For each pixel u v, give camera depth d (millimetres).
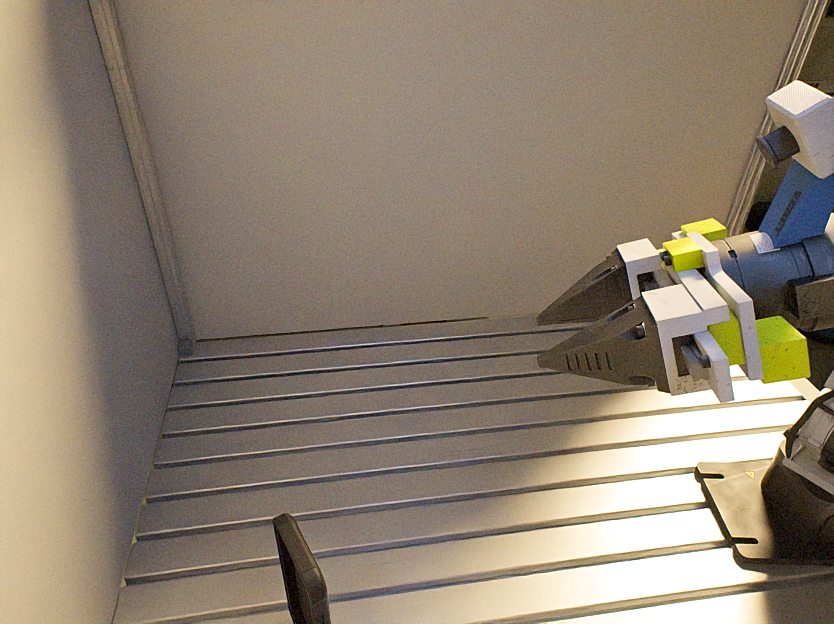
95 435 569
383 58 740
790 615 598
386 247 891
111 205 660
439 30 732
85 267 576
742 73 826
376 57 738
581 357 317
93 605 540
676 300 296
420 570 626
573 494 708
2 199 438
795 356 279
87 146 606
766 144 291
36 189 490
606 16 754
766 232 322
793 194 306
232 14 688
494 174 852
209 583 610
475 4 722
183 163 774
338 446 768
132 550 639
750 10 780
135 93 714
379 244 886
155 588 605
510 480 723
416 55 744
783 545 649
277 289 902
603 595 609
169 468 727
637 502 701
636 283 378
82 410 545
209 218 821
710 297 285
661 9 761
